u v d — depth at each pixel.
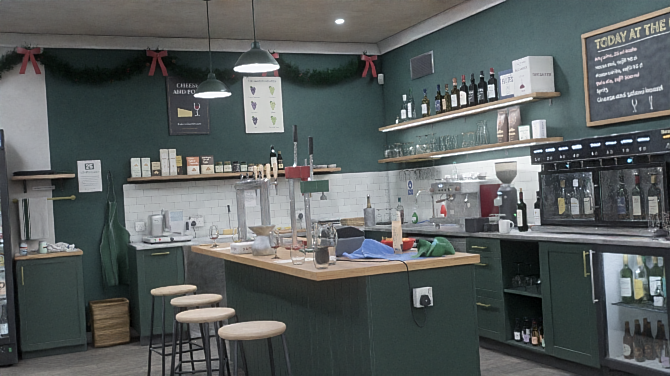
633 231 4.412
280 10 6.473
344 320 3.615
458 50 6.861
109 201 7.023
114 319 6.732
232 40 7.522
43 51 6.756
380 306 3.387
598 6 5.202
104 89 7.094
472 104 6.355
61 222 6.908
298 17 6.769
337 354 3.721
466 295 3.576
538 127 5.692
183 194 7.363
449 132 7.082
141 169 7.215
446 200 6.547
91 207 7.019
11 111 6.759
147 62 7.106
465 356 3.565
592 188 4.789
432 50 7.285
